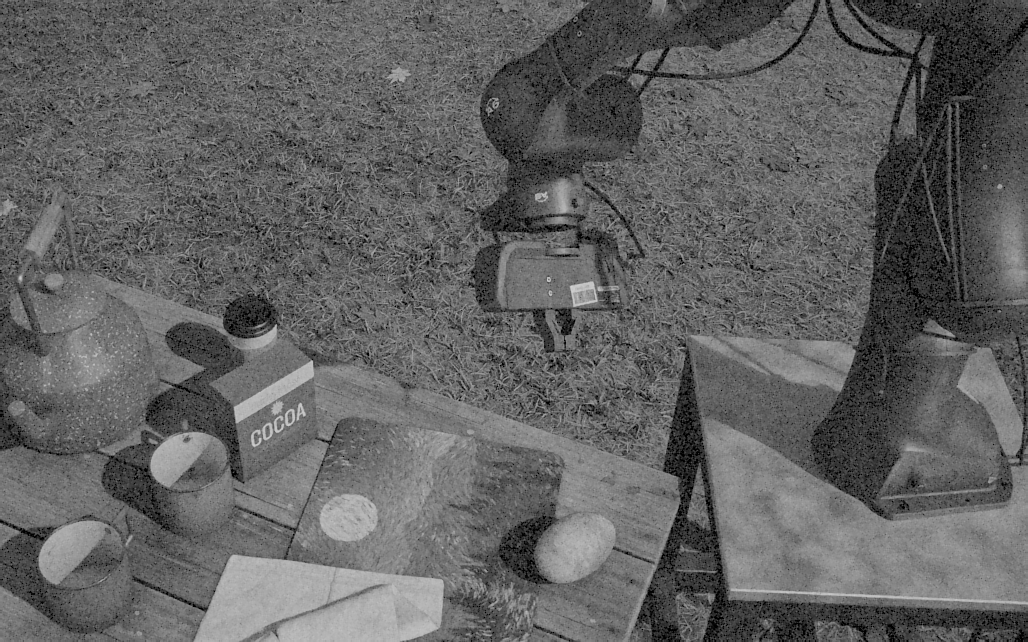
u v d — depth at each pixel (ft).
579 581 4.341
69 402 4.555
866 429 4.385
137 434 4.819
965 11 3.244
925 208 3.736
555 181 4.363
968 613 4.243
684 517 5.752
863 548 4.342
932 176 3.688
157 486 4.321
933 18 3.217
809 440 4.729
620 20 3.711
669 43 3.730
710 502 4.613
